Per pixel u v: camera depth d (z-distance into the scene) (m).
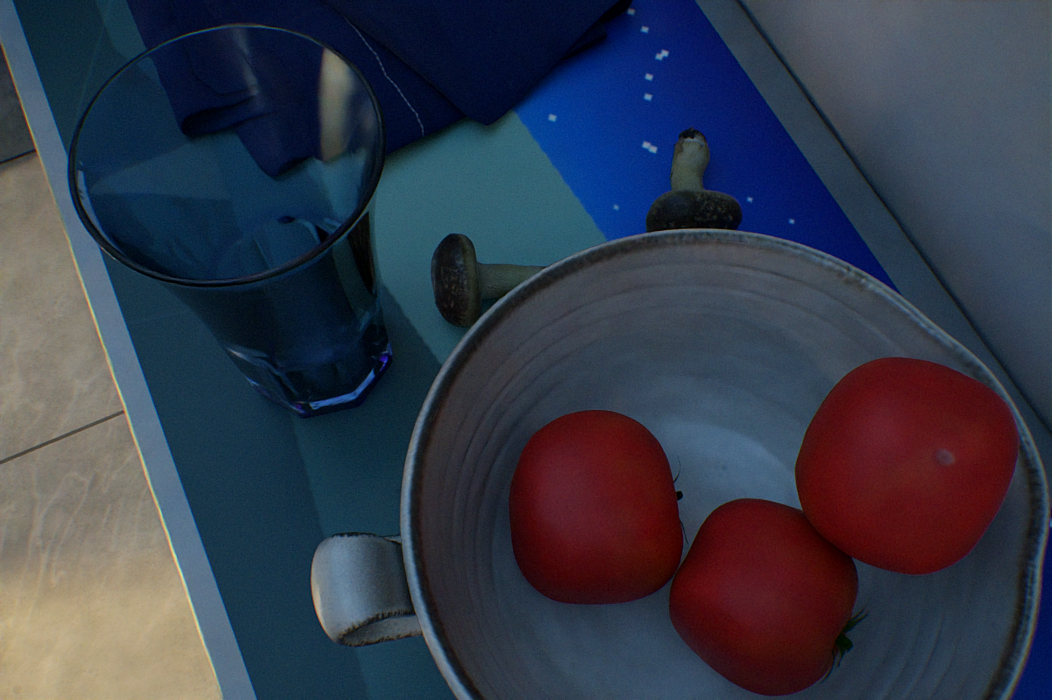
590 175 0.448
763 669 0.302
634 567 0.311
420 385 0.407
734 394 0.376
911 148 0.414
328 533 0.382
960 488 0.270
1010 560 0.293
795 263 0.328
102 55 0.474
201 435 0.398
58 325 1.548
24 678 1.338
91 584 1.388
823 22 0.436
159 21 0.467
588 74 0.470
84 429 1.481
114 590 1.385
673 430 0.380
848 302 0.328
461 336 0.415
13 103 1.717
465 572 0.321
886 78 0.411
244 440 0.397
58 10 0.485
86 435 1.476
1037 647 0.366
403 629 0.288
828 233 0.436
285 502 0.387
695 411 0.379
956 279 0.422
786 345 0.355
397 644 0.366
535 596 0.352
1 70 1.745
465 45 0.459
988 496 0.271
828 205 0.442
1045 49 0.328
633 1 0.488
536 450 0.322
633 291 0.343
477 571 0.332
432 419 0.302
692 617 0.308
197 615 0.371
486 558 0.340
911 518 0.273
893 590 0.339
